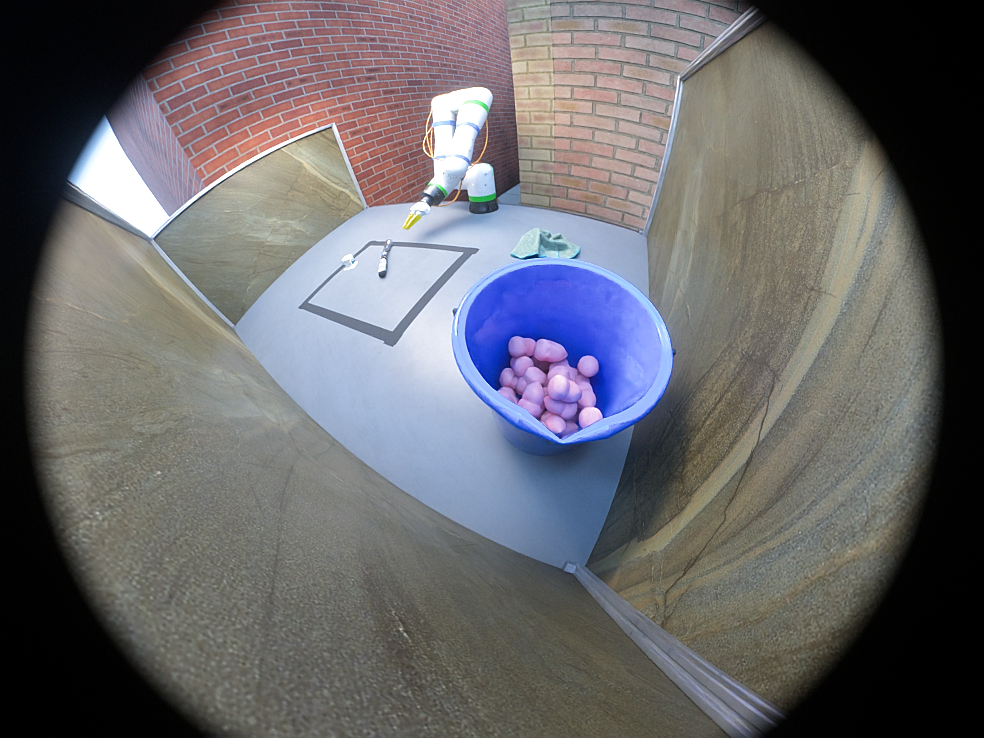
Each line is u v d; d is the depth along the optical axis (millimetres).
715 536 108
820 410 52
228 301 814
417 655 53
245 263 827
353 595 76
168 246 372
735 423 144
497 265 755
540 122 754
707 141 196
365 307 728
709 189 230
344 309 744
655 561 164
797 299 79
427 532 253
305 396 574
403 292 738
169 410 70
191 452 68
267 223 837
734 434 140
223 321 752
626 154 715
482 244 841
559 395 347
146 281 125
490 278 314
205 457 78
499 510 396
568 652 79
